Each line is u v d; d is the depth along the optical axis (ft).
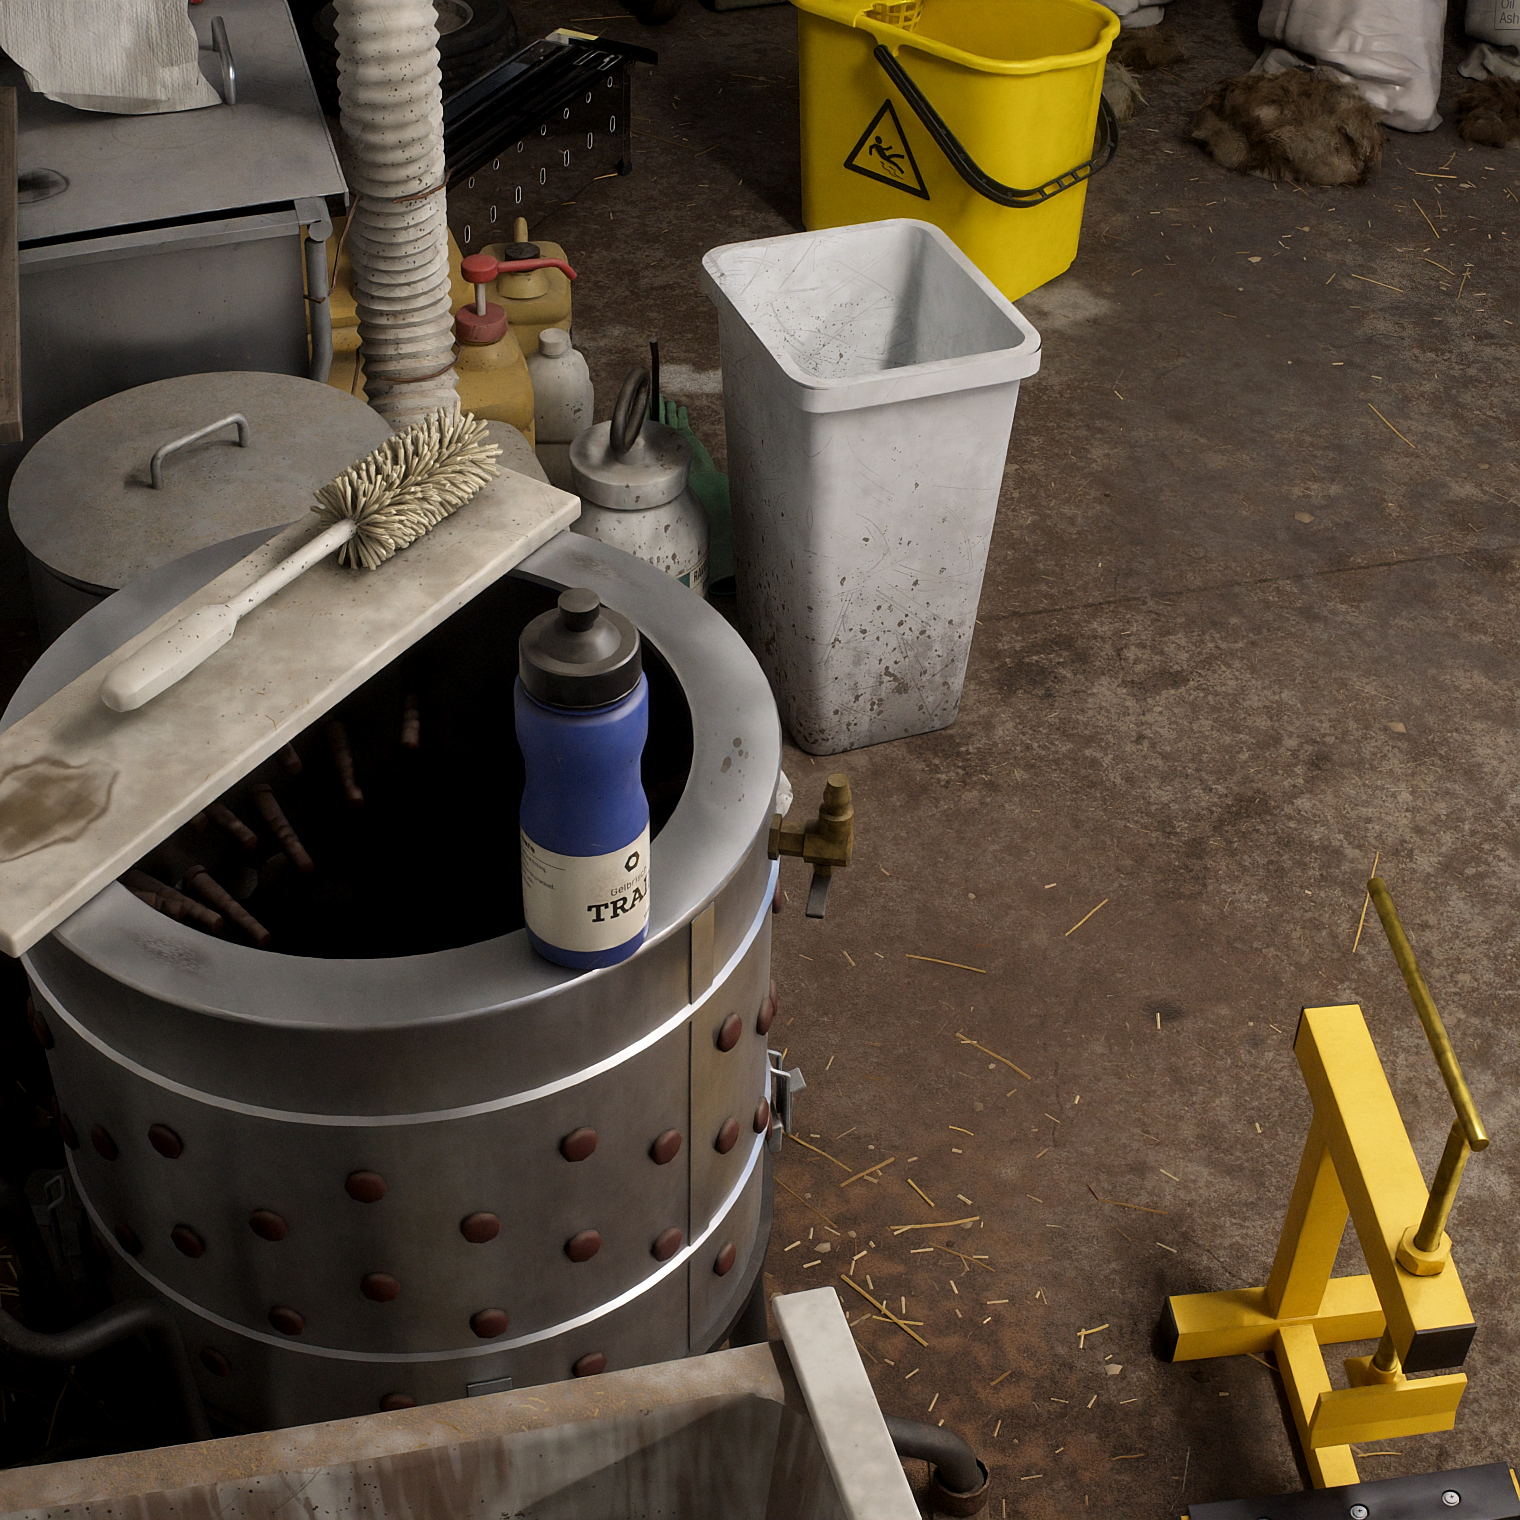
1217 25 15.507
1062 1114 8.261
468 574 5.576
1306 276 12.844
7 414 5.776
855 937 8.895
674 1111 5.162
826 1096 8.301
